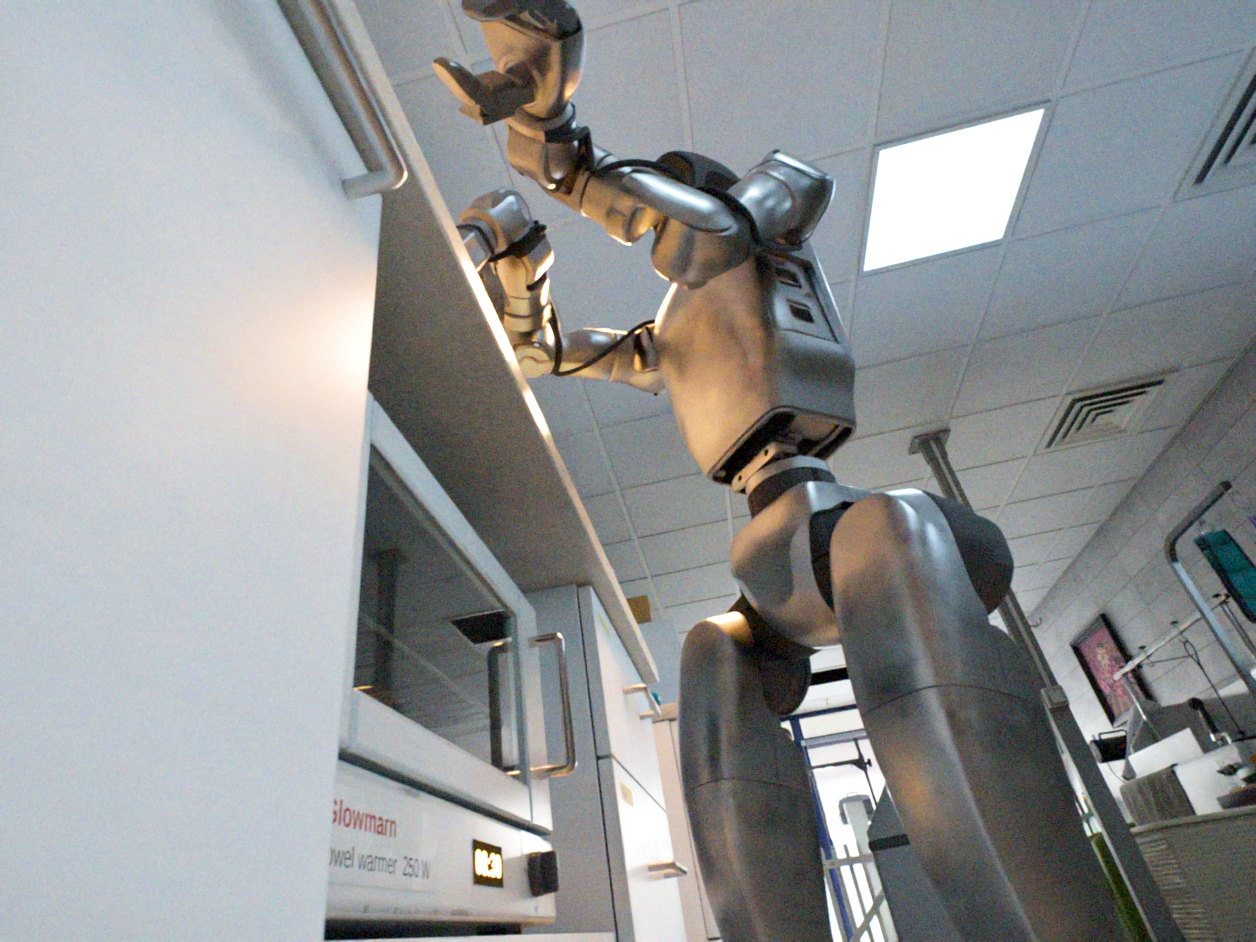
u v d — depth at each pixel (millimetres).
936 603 450
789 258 776
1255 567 1931
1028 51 2188
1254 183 2734
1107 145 2505
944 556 474
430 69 2022
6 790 138
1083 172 2587
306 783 233
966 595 460
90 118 201
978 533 508
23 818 140
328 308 329
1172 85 2344
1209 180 2653
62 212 184
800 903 553
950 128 2361
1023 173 2545
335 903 305
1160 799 3832
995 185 2575
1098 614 5501
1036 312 3185
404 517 549
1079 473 4493
